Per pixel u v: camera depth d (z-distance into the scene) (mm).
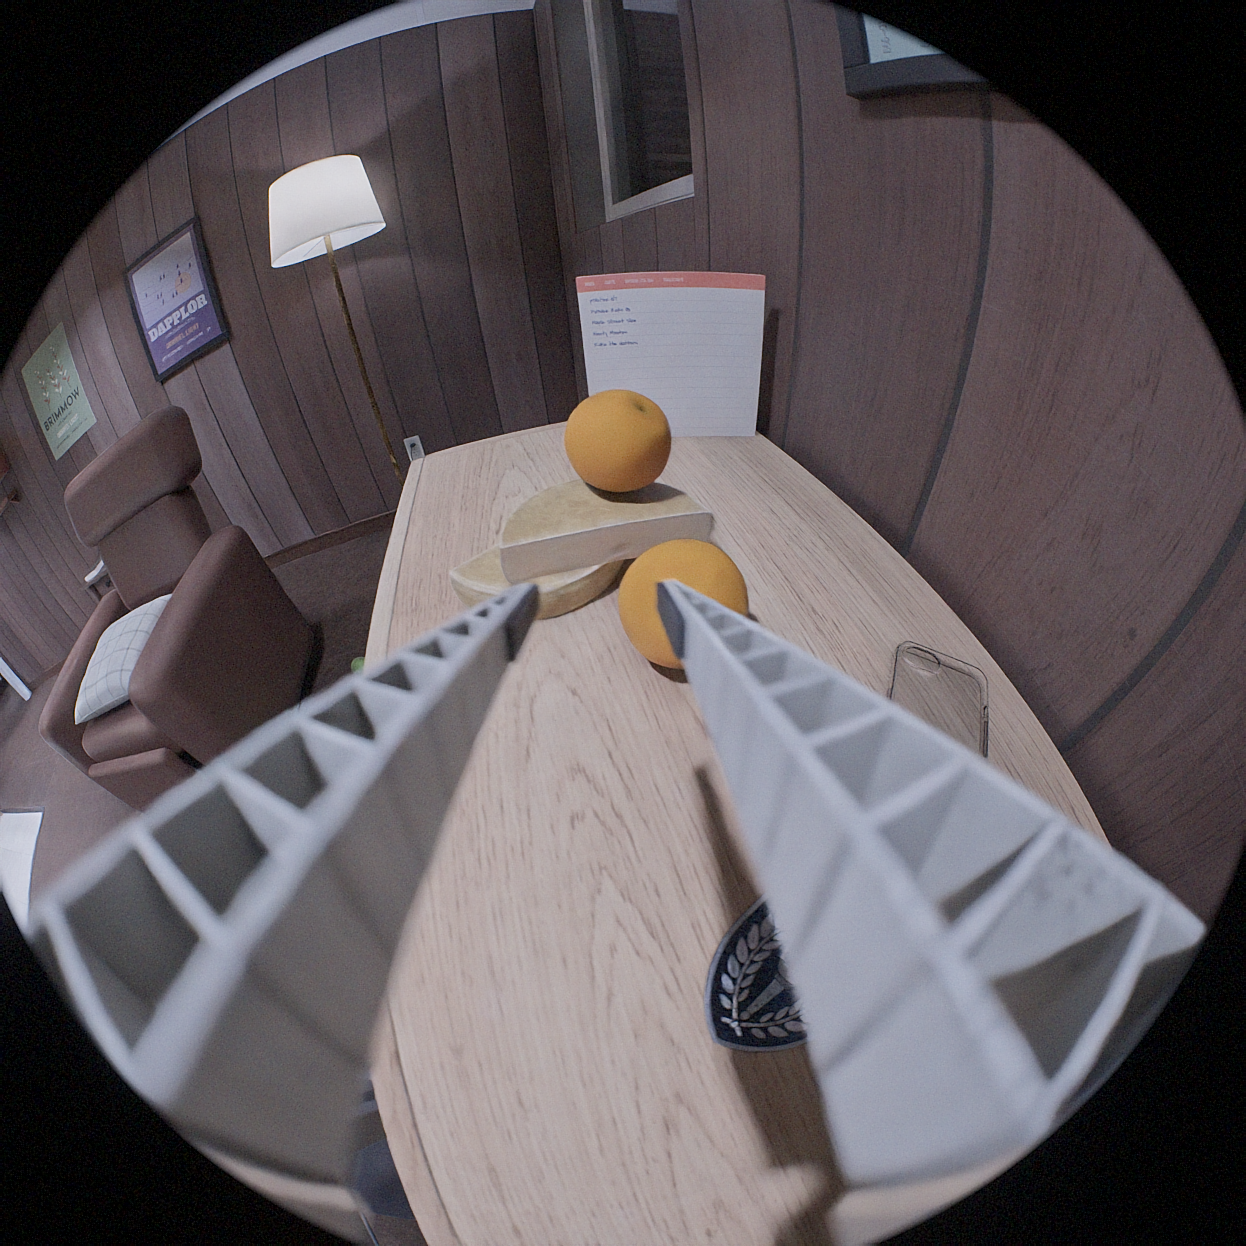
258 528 1664
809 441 406
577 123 699
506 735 230
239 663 885
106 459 626
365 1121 141
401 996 137
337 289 922
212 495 1448
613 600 294
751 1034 122
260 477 1504
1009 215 100
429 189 937
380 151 749
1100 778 151
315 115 511
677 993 139
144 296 673
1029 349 143
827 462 389
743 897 165
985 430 203
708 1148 87
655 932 158
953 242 150
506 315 1400
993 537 224
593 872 179
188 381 1054
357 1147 114
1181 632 92
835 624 265
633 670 254
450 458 485
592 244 880
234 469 1421
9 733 1080
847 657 247
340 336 1241
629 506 276
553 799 204
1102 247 58
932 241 165
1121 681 137
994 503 215
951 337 196
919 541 299
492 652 66
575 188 875
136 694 561
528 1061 120
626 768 213
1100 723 154
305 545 1818
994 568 230
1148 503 102
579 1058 122
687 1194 71
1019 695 210
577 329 1373
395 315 1264
